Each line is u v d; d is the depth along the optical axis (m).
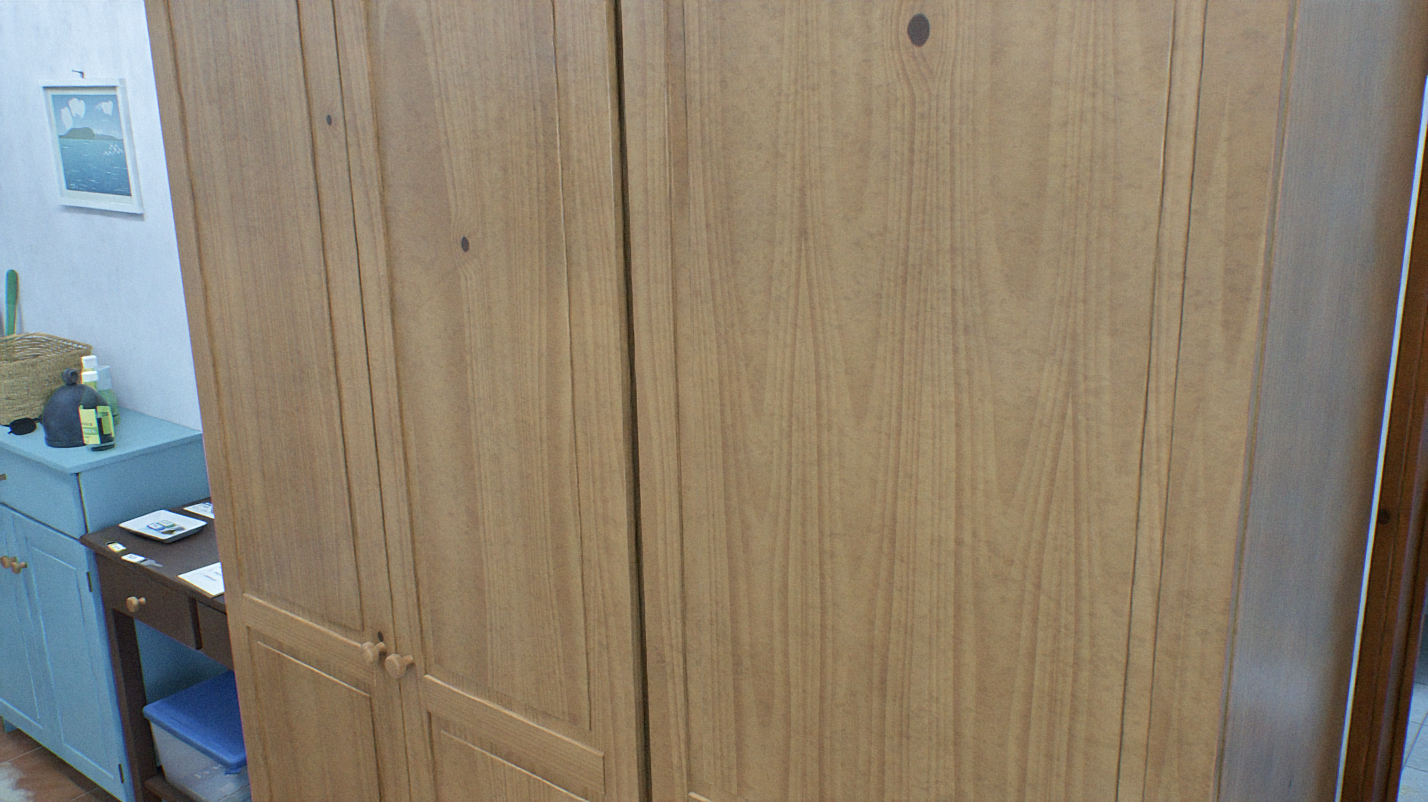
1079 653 1.034
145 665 2.971
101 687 2.929
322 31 1.488
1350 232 1.070
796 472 1.181
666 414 1.269
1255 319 0.884
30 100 3.209
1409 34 1.142
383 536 1.646
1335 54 0.937
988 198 0.995
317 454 1.706
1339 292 1.071
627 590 1.366
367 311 1.556
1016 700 1.083
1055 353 0.988
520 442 1.428
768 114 1.111
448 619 1.596
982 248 1.008
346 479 1.677
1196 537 0.946
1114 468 0.978
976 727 1.115
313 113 1.546
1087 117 0.930
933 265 1.040
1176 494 0.949
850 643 1.186
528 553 1.464
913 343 1.069
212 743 2.671
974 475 1.059
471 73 1.343
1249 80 0.852
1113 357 0.958
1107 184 0.932
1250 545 0.955
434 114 1.396
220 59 1.643
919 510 1.103
